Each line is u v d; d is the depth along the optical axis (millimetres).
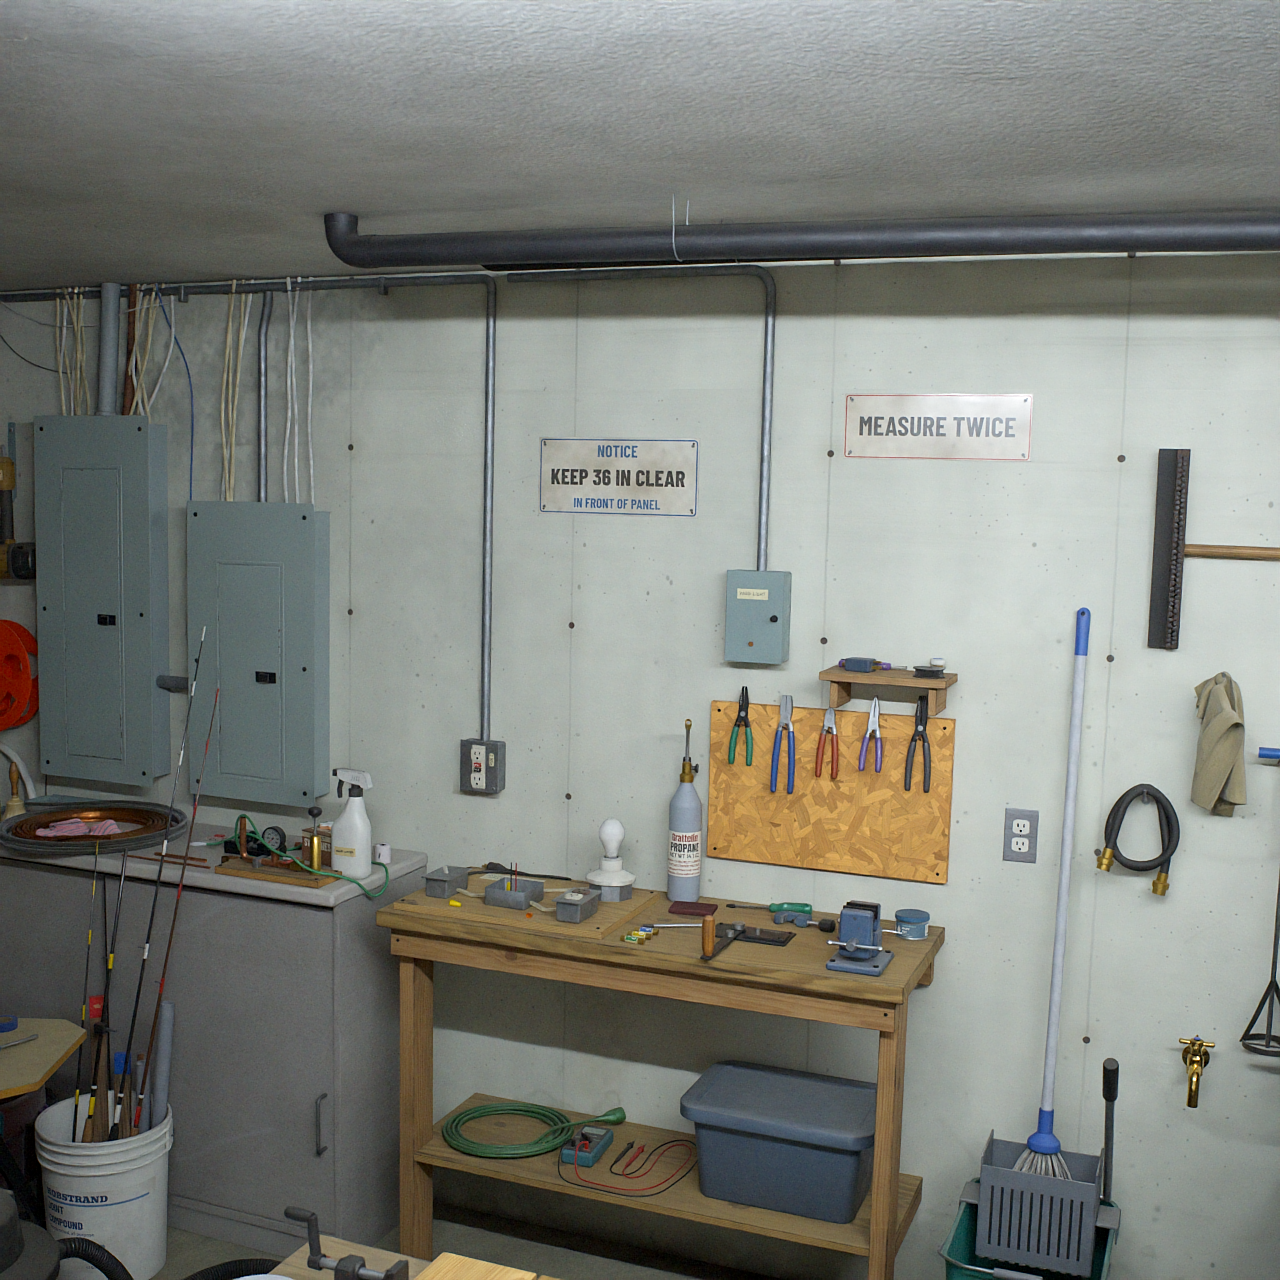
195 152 2274
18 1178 3378
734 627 3286
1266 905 2989
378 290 3584
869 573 3229
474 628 3601
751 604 3266
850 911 2905
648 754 3463
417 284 3549
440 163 2327
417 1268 2075
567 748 3539
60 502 3914
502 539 3550
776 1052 3415
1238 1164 3055
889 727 3225
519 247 2649
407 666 3681
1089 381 3021
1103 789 3088
